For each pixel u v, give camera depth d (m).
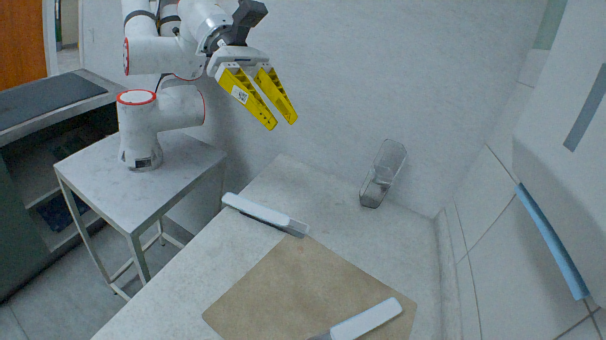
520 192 0.282
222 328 0.349
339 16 0.622
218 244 0.501
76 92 0.976
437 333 0.389
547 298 0.194
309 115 0.788
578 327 0.124
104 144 0.731
